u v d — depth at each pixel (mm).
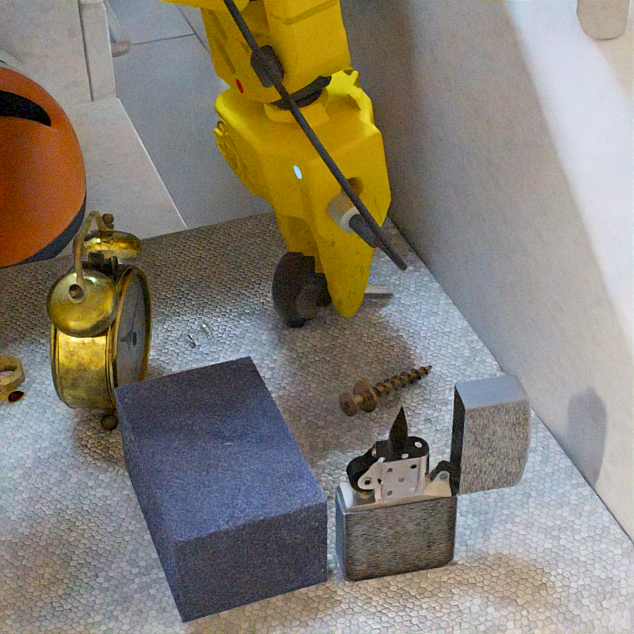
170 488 430
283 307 547
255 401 464
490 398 413
